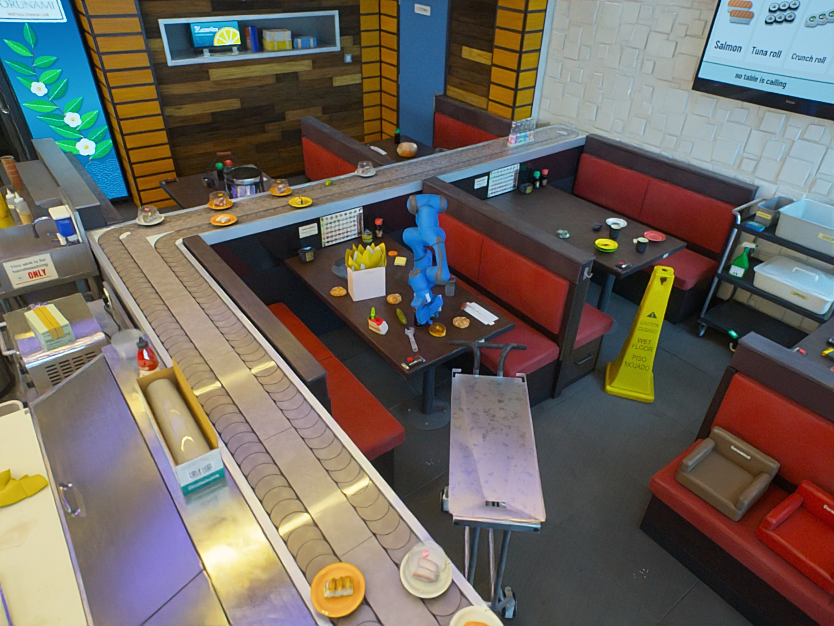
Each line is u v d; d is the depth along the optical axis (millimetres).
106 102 5524
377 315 3273
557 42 5211
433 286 3556
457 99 6034
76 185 3496
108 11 5013
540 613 2646
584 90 5160
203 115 5962
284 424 2127
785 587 2369
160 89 5614
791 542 2382
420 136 6742
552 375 3701
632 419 3687
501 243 3695
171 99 5710
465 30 5640
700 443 2929
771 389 2596
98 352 2570
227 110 6083
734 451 2688
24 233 3431
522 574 2795
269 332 2565
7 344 3165
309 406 2213
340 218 3894
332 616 1535
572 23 5054
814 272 3961
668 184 4611
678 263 4468
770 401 2582
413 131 6822
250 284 3721
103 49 5112
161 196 5981
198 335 2558
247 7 5750
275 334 2554
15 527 1907
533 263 3488
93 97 5435
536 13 5053
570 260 3262
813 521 2470
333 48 6447
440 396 3795
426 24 6051
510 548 2905
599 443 3506
